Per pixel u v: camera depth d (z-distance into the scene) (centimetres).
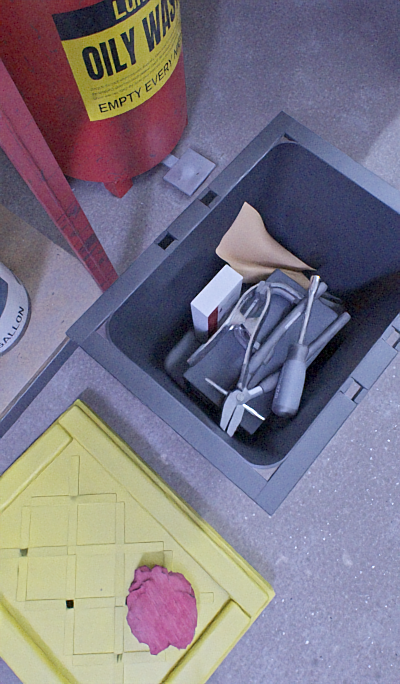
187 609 53.1
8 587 55.8
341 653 56.5
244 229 54.8
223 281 51.7
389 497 61.2
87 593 55.6
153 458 62.7
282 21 82.4
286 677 55.9
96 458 58.2
